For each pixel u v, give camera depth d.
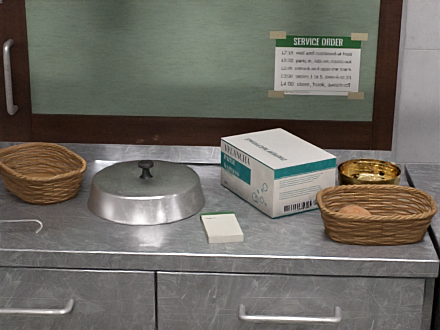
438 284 1.922
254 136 2.198
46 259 1.876
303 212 2.073
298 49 2.257
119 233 1.951
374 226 1.878
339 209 2.021
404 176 2.299
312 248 1.895
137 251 1.870
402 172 2.326
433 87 2.326
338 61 2.264
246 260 1.862
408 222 1.877
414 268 1.857
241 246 1.899
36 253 1.872
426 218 1.892
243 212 2.068
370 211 2.031
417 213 2.005
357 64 2.265
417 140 2.375
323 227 1.996
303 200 2.059
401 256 1.866
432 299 1.902
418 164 2.383
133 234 1.947
